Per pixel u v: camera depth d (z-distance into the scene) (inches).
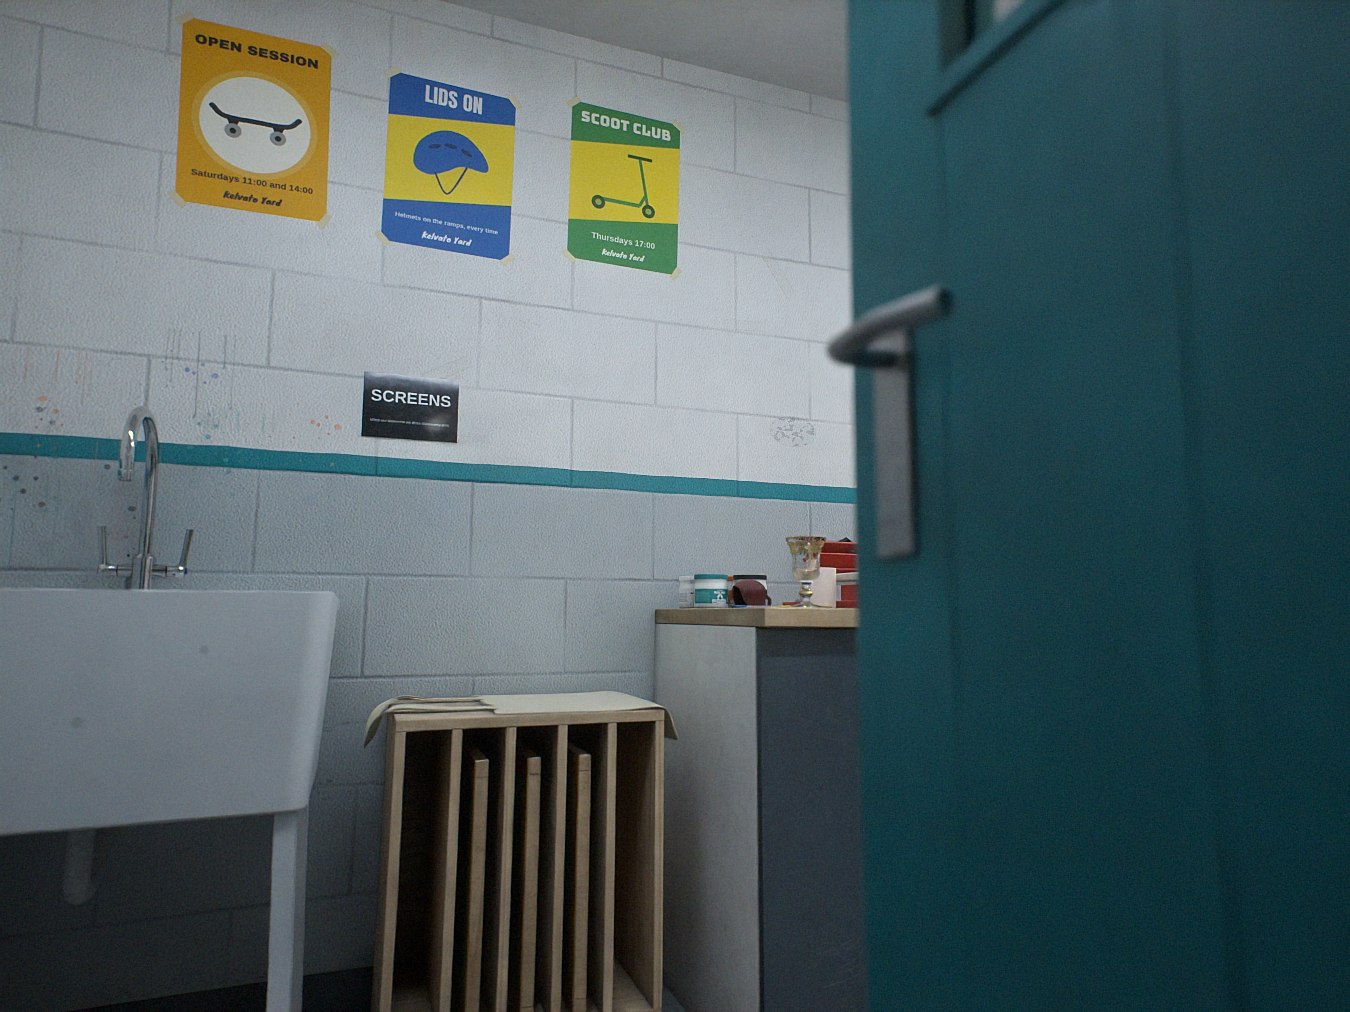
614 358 85.35
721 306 90.22
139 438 70.25
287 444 74.00
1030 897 19.62
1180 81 17.04
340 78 79.17
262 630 52.33
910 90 25.59
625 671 82.07
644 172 88.80
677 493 86.05
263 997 68.79
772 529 89.31
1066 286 19.44
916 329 24.65
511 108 84.54
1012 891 20.14
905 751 24.20
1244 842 15.09
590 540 82.35
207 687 51.18
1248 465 15.30
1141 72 17.90
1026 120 20.94
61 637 48.88
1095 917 17.94
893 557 25.16
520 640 78.95
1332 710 13.86
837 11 84.33
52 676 48.64
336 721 72.86
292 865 52.59
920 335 24.46
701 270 89.87
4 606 48.08
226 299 73.68
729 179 92.30
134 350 70.87
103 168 71.68
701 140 91.63
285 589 72.65
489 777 67.87
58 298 69.49
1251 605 15.13
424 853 72.92
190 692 50.87
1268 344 15.09
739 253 91.70
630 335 86.23
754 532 88.55
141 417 62.91
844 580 74.07
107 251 71.05
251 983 68.70
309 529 73.82
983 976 20.94
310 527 73.87
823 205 96.14
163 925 67.15
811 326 93.81
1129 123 18.10
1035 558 19.89
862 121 28.04
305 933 70.36
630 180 88.14
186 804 50.51
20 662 48.19
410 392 77.95
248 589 71.69
